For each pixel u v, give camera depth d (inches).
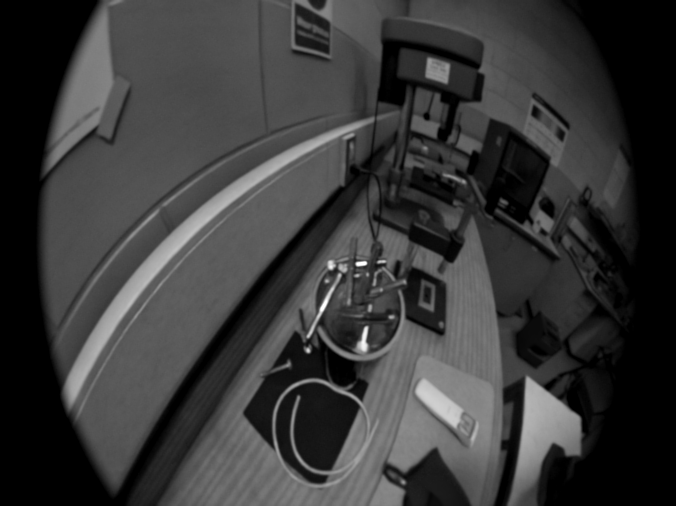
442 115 15.95
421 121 51.52
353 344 5.65
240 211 7.63
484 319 14.26
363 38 16.14
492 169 32.12
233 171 8.19
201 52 3.82
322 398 10.59
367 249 21.46
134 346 2.61
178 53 2.89
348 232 23.48
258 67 7.01
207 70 4.53
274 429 8.48
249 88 7.13
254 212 8.60
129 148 2.45
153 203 4.14
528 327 34.08
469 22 24.23
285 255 15.79
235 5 3.86
